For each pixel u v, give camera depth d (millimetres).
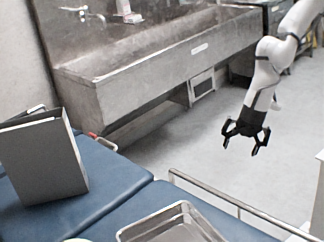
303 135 2578
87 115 1983
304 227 1798
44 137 1037
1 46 1844
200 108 3184
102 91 1797
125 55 2401
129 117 2140
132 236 965
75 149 1110
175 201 1085
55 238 1004
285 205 1985
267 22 2901
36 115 1069
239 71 3405
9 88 1954
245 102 952
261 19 2747
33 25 1950
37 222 1073
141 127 2867
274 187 2137
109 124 1909
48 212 1111
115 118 1915
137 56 2484
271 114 2916
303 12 863
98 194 1164
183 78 2239
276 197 2057
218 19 3025
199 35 2227
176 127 2950
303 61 3832
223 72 3513
